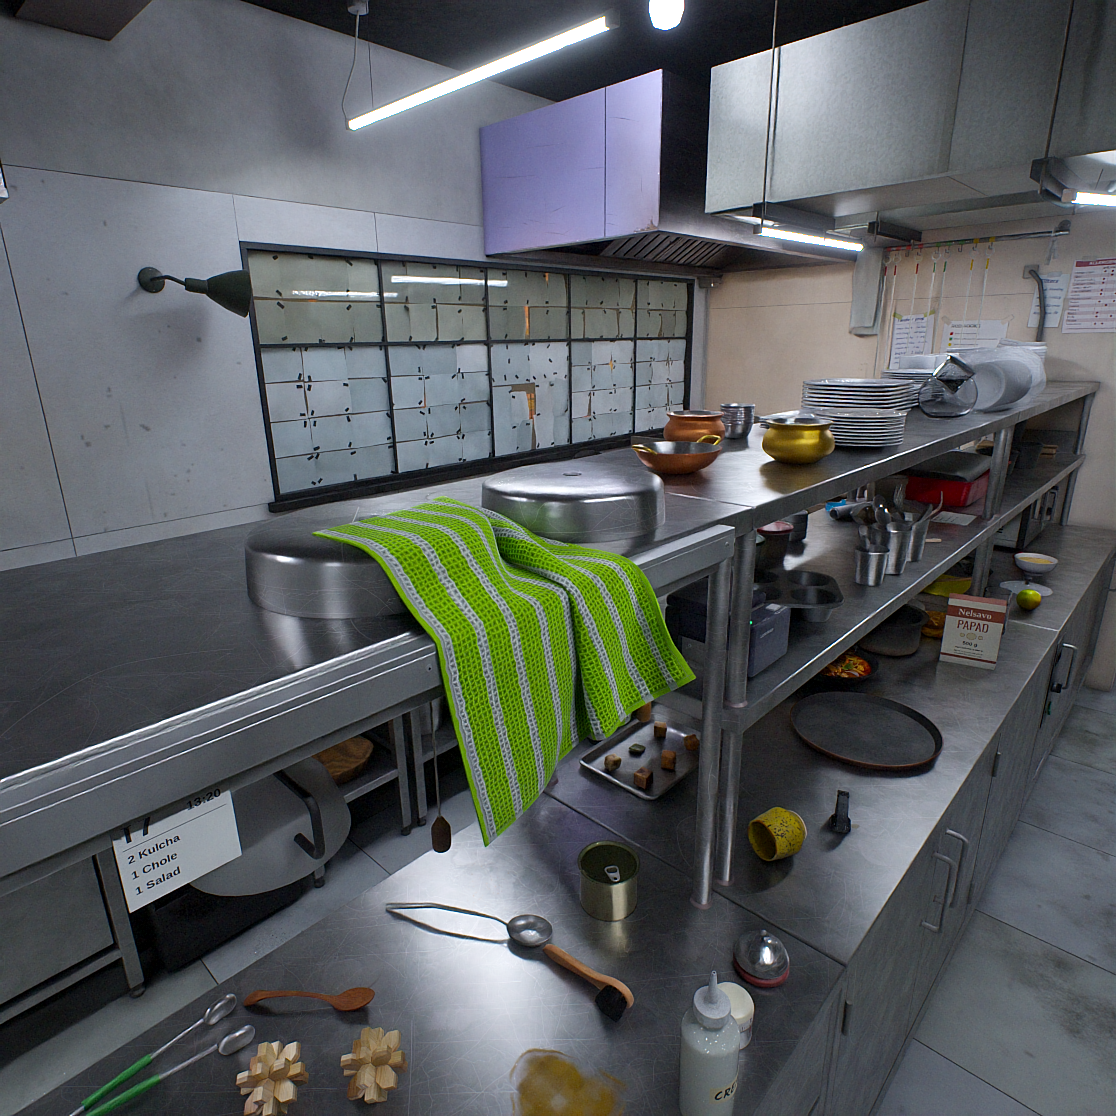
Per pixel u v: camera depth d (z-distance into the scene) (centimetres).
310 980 109.1
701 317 466.7
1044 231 332.9
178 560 82.3
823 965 109.9
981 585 233.9
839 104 219.7
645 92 253.9
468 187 314.9
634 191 266.2
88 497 231.3
